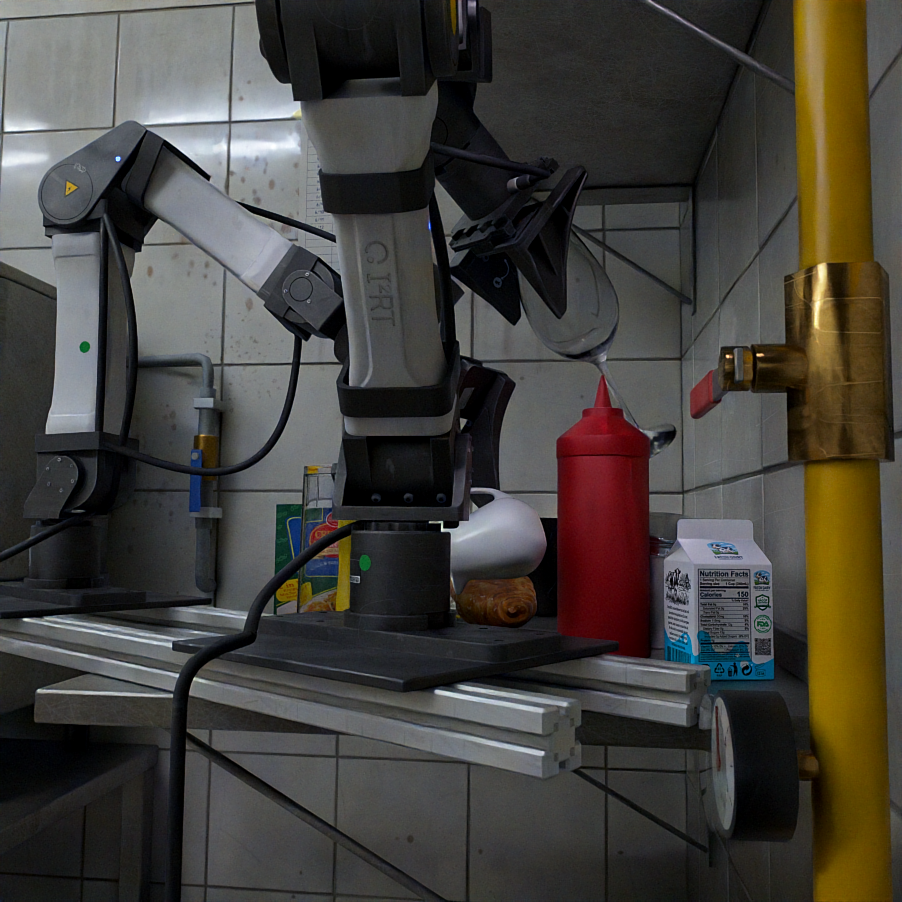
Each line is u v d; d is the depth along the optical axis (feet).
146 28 4.899
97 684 1.930
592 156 3.668
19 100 4.960
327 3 1.339
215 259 2.693
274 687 1.644
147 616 2.741
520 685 1.798
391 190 1.483
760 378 1.352
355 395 1.701
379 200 1.493
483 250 2.396
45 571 2.646
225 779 4.495
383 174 1.469
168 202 2.689
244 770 1.997
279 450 4.602
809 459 1.327
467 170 2.312
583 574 2.362
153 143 2.641
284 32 1.364
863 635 1.284
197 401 4.500
